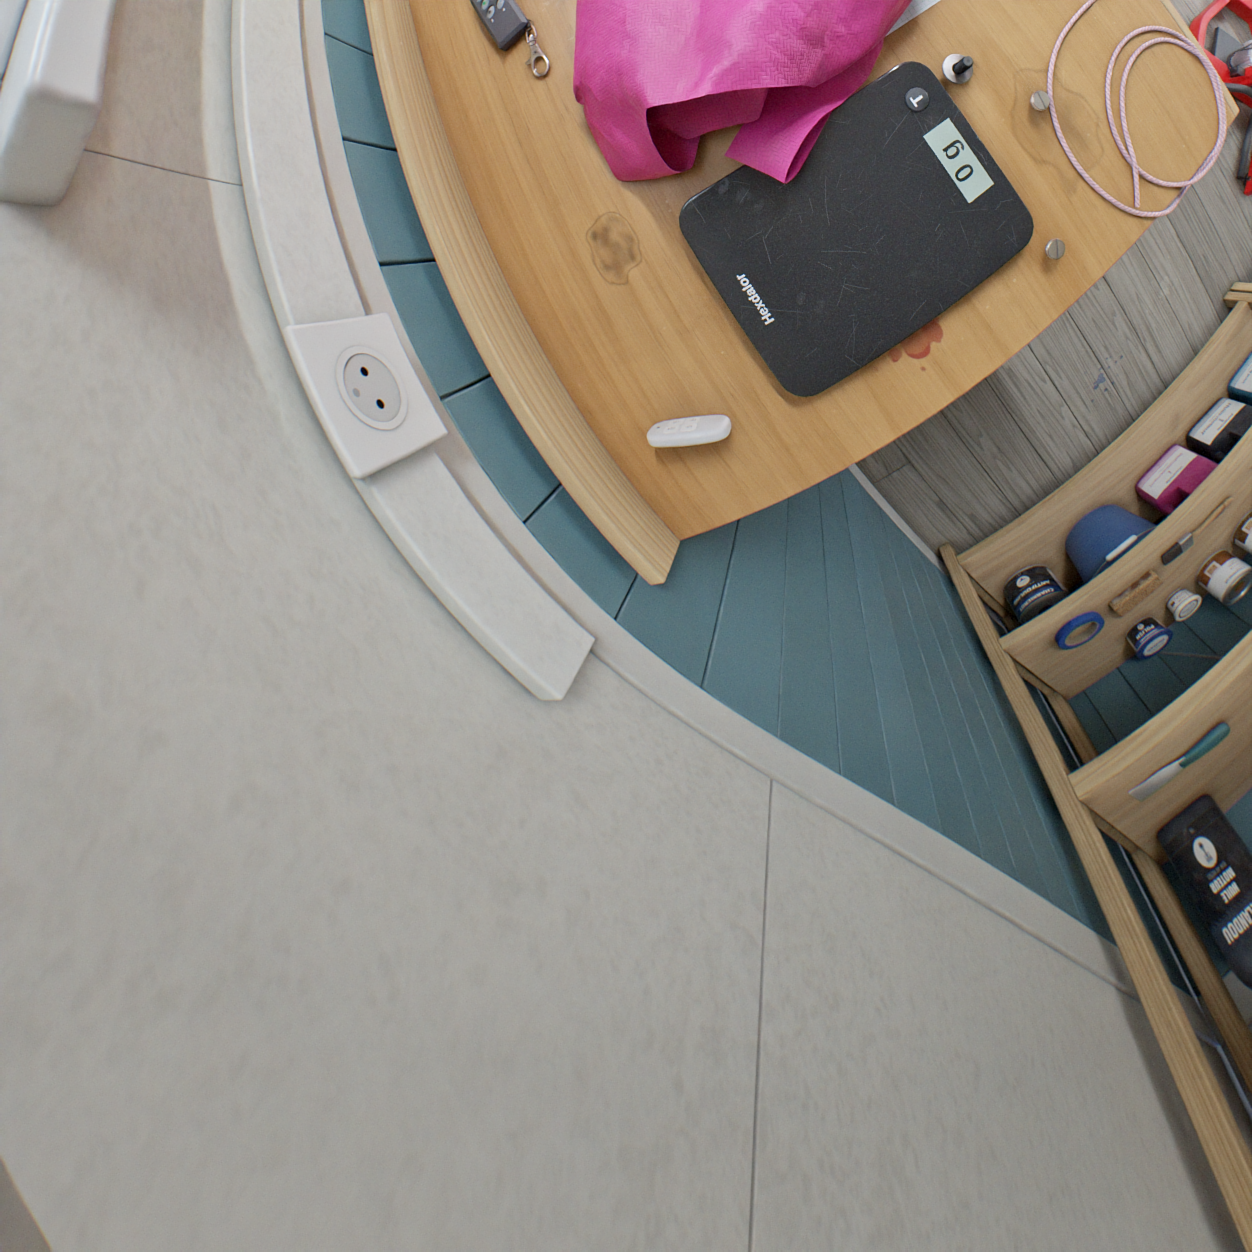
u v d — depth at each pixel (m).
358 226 0.236
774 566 0.355
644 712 0.088
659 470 0.279
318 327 0.140
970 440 0.976
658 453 0.284
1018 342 0.306
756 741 0.092
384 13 0.351
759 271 0.315
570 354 0.310
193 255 0.097
